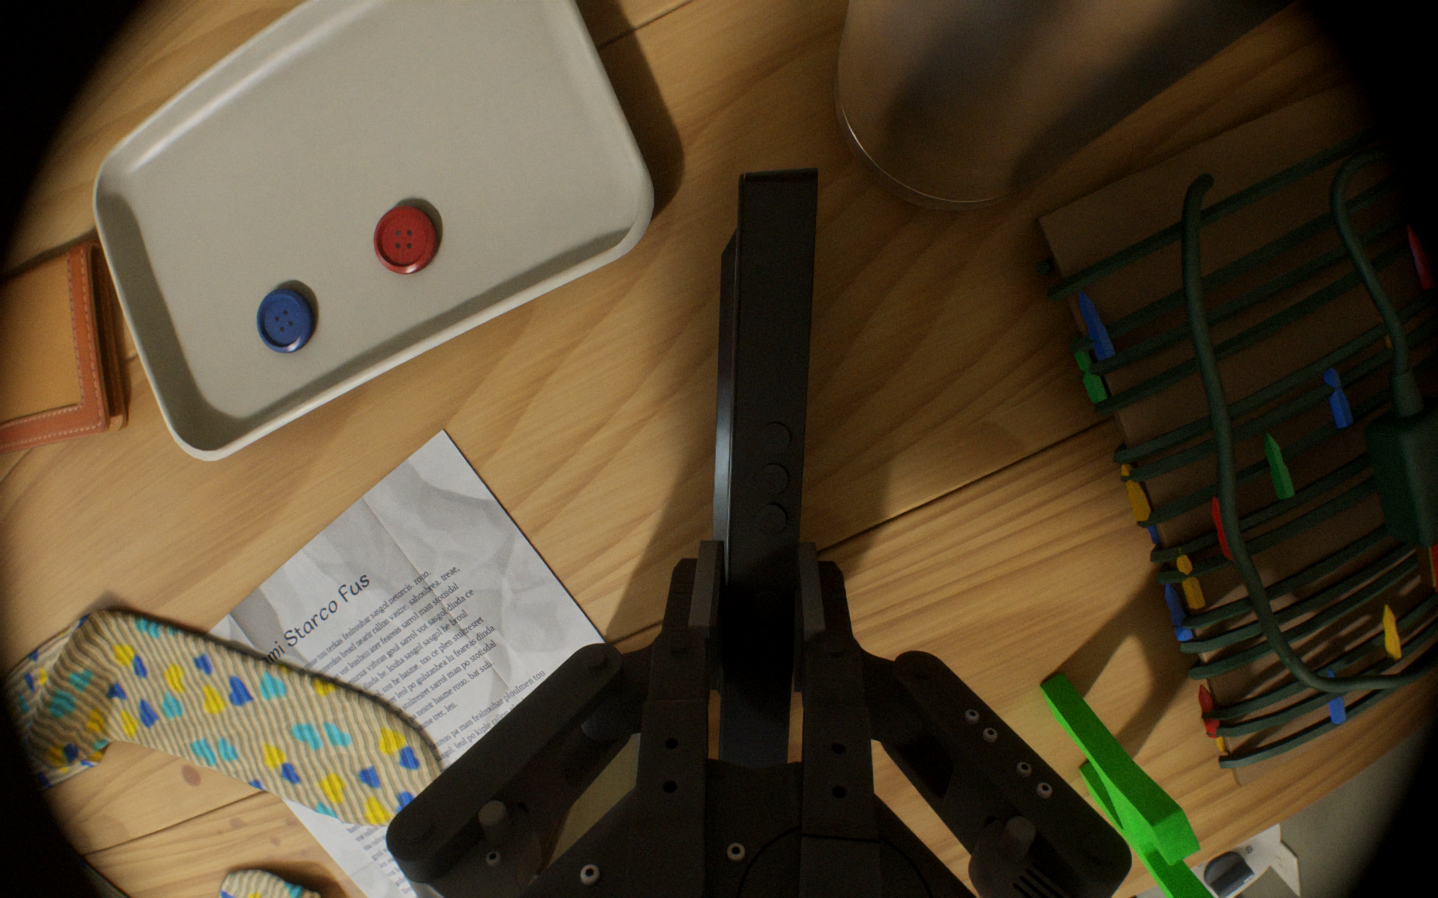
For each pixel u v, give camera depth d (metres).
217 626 0.247
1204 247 0.183
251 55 0.200
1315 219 0.167
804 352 0.155
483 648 0.240
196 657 0.246
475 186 0.211
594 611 0.235
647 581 0.232
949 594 0.225
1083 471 0.216
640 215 0.197
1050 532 0.219
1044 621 0.224
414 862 0.103
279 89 0.210
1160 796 0.161
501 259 0.214
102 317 0.229
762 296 0.155
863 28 0.133
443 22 0.203
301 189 0.215
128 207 0.218
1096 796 0.220
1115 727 0.229
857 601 0.228
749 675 0.170
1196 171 0.179
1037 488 0.218
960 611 0.226
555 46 0.202
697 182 0.210
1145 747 0.229
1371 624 0.196
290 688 0.244
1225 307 0.176
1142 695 0.226
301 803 0.253
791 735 0.237
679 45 0.203
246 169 0.215
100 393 0.225
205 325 0.225
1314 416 0.187
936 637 0.228
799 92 0.203
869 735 0.120
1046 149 0.134
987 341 0.211
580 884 0.102
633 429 0.224
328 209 0.215
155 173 0.217
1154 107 0.196
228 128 0.213
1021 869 0.108
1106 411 0.192
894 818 0.112
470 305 0.216
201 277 0.222
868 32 0.131
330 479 0.235
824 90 0.203
